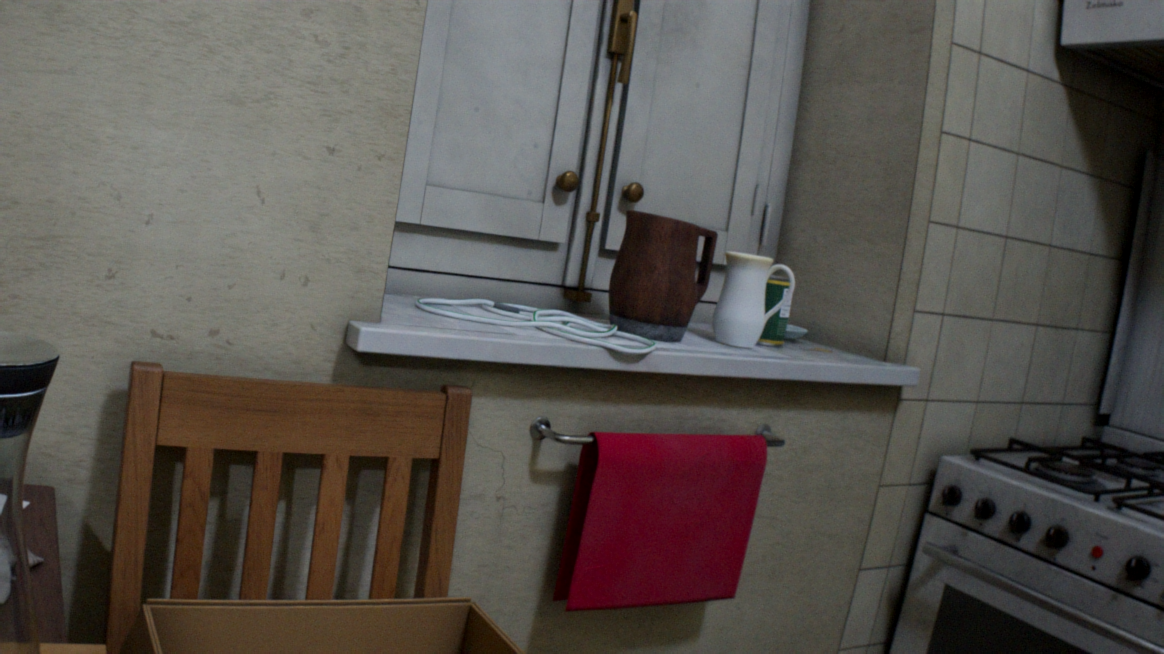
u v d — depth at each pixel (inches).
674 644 51.26
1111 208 61.83
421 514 45.23
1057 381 61.19
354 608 36.73
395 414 41.91
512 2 56.13
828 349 57.59
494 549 46.72
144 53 39.35
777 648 54.10
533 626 47.96
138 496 38.08
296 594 43.56
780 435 52.25
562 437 45.08
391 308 49.08
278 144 41.48
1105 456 53.86
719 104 61.60
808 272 61.86
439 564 42.36
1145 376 60.69
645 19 58.92
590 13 57.61
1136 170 62.69
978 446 58.58
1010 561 49.48
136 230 39.87
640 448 45.89
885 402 55.00
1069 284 60.62
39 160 38.38
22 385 18.94
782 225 64.84
